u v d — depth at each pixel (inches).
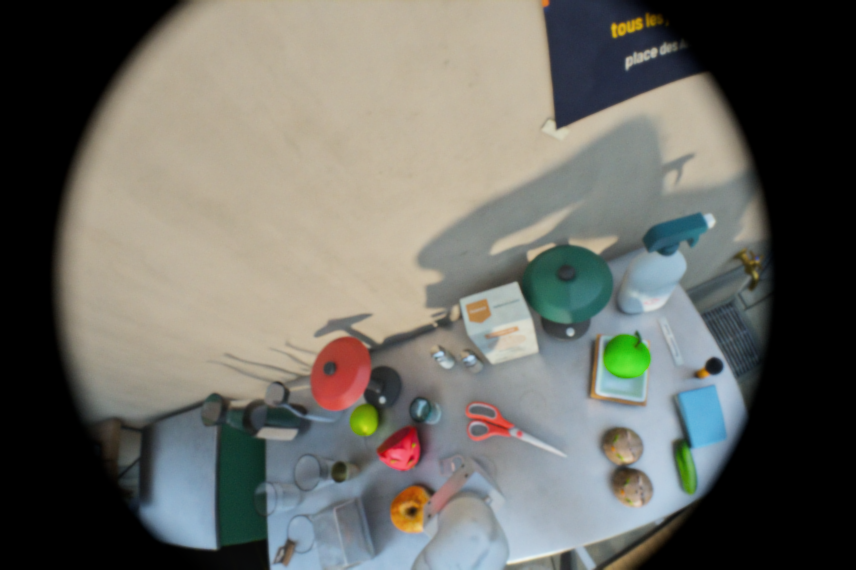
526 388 25.46
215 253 17.14
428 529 15.93
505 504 22.26
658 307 23.56
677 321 22.81
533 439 23.30
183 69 9.57
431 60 11.35
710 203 23.01
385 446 25.45
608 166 17.67
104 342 21.87
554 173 17.40
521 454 23.43
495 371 27.06
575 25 10.80
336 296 23.20
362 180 15.30
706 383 20.14
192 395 34.06
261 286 20.44
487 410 25.91
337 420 30.97
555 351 25.80
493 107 13.44
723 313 46.53
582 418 22.82
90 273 15.90
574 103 13.74
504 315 20.23
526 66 12.11
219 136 11.94
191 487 30.47
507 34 10.96
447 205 17.85
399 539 23.88
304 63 10.53
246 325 23.99
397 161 14.82
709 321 47.29
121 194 12.71
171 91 10.04
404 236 19.27
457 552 11.69
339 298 23.50
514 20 10.56
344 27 9.85
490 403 26.07
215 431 32.60
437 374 29.01
